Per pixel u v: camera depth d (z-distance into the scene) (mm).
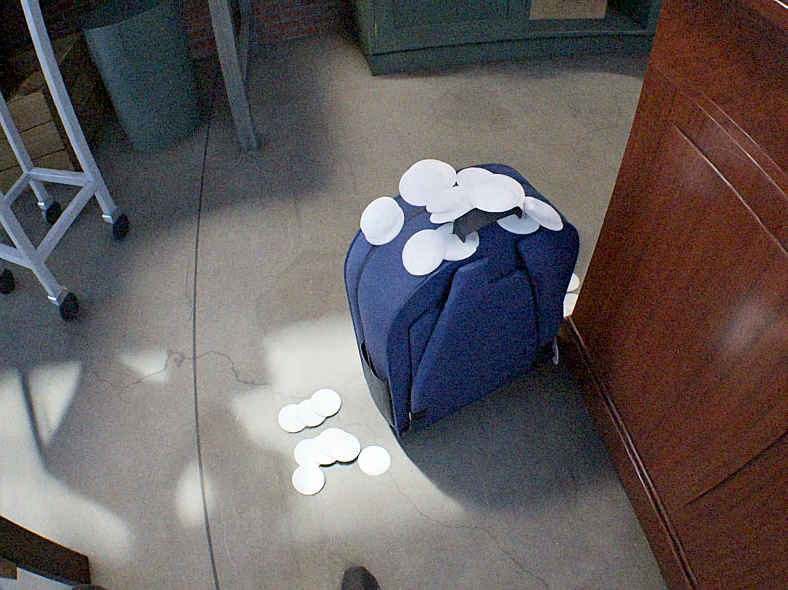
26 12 680
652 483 698
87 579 568
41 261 851
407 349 651
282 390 905
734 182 462
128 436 799
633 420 747
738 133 441
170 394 875
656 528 673
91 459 750
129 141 1416
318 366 945
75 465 733
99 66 1184
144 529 676
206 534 692
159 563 637
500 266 635
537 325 788
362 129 1481
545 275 647
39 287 1029
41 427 772
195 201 1259
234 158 1386
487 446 843
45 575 487
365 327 691
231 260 1122
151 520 691
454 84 1673
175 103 1364
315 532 720
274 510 740
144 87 1252
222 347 961
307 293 1066
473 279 584
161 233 1176
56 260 1096
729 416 506
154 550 652
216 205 1249
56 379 859
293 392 903
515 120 1530
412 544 716
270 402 885
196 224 1200
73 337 940
